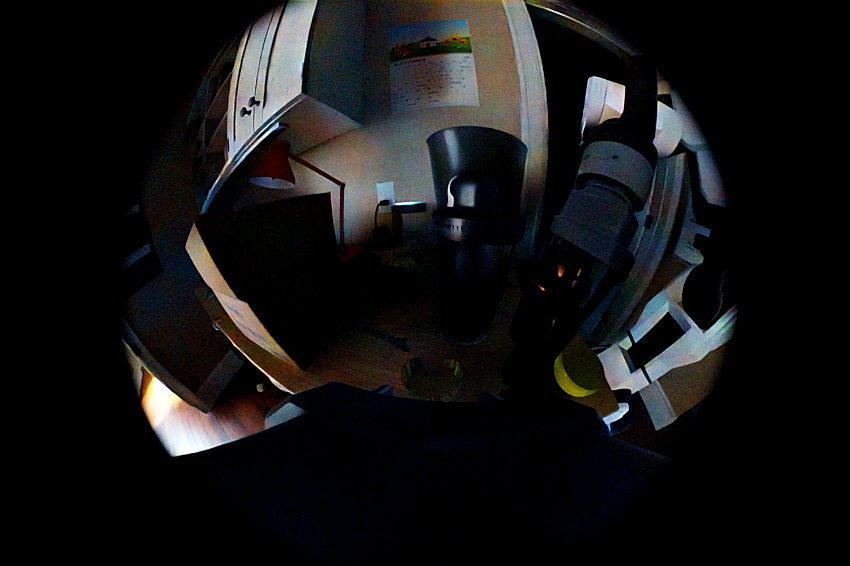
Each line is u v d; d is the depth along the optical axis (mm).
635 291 489
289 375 143
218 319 191
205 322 409
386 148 421
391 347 202
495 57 171
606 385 97
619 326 630
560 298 85
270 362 151
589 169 83
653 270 365
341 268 218
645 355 109
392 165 453
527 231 488
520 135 331
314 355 178
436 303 283
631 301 520
